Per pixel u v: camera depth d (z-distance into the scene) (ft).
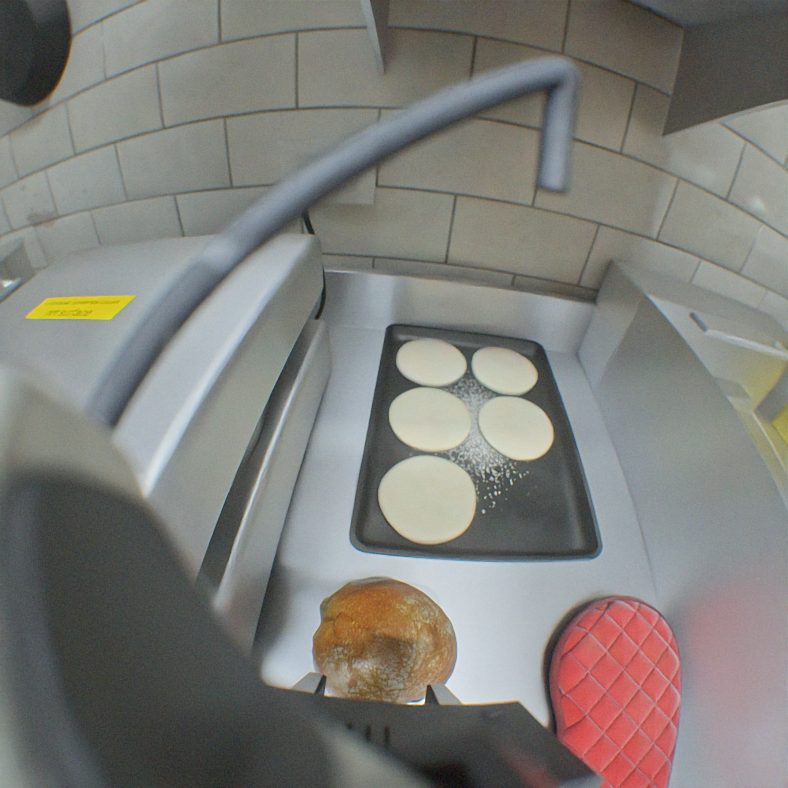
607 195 1.134
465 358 1.514
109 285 0.693
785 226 0.923
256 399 0.621
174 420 0.409
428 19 0.768
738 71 0.407
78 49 0.686
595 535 0.863
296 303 0.789
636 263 1.315
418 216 1.336
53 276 0.769
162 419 0.407
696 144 0.862
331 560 0.863
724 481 0.618
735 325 1.042
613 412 1.228
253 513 0.655
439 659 0.560
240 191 1.295
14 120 0.838
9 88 0.603
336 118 1.069
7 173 1.054
